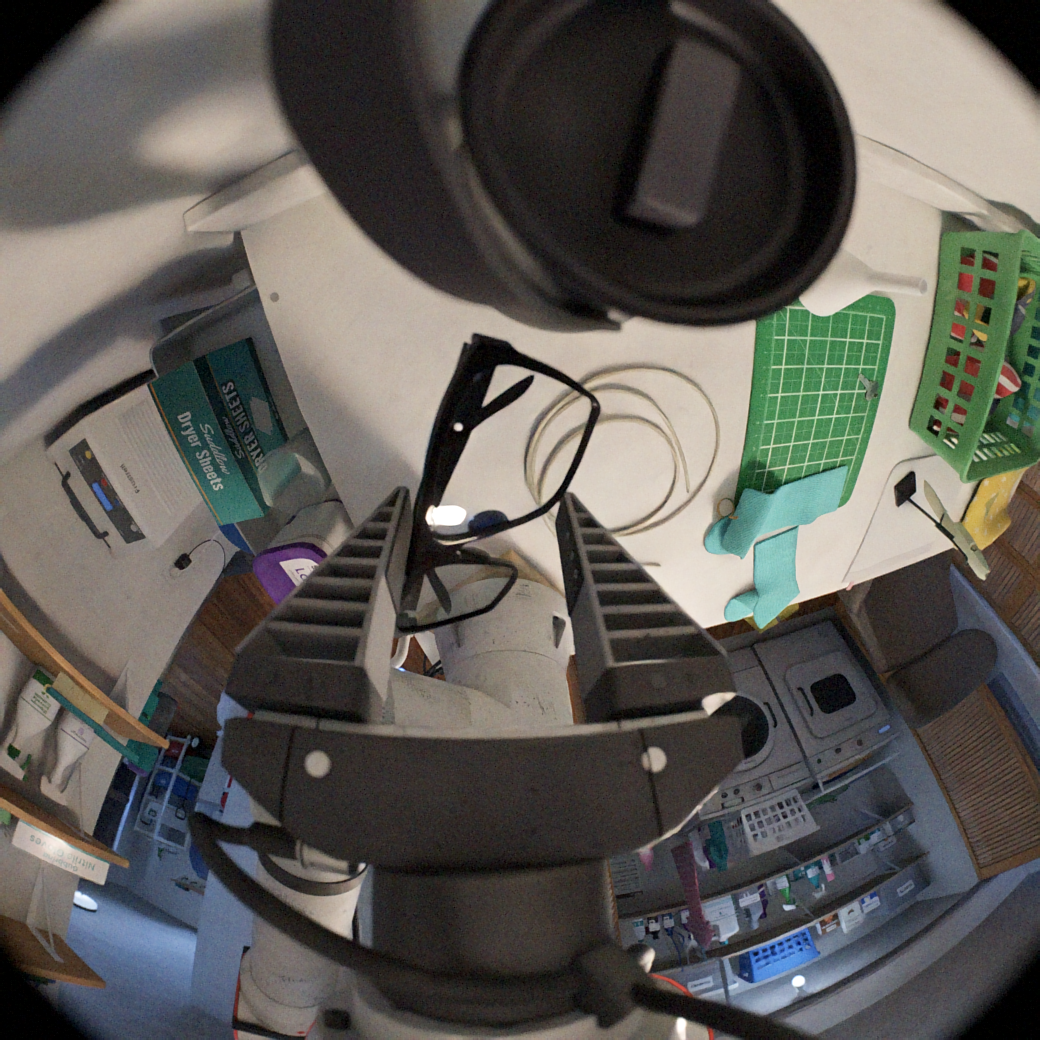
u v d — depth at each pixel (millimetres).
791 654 2012
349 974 220
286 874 167
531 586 356
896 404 275
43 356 149
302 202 169
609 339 247
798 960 885
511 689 280
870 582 1035
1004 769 628
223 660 1997
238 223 154
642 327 242
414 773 67
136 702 703
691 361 257
